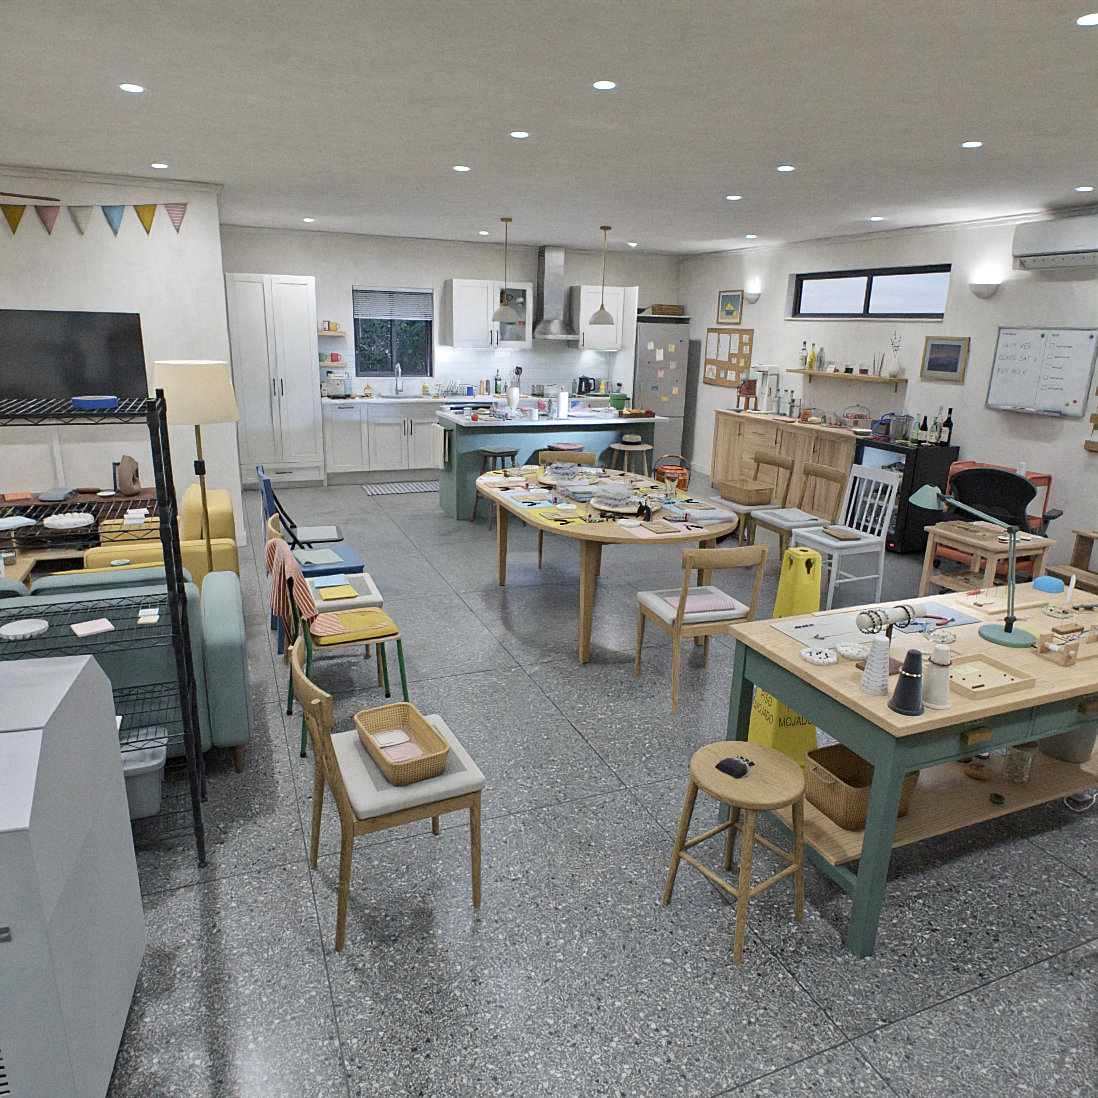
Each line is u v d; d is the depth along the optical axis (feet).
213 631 9.499
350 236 27.147
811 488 23.956
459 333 28.477
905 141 11.930
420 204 19.900
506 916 7.760
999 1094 6.067
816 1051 6.393
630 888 8.198
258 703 11.884
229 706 9.582
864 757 7.102
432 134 12.393
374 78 9.591
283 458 26.413
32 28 8.186
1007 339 19.148
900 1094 6.047
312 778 9.991
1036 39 7.692
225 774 10.020
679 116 10.916
